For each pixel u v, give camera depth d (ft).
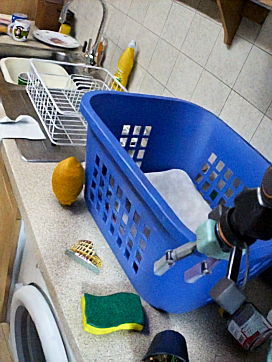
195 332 2.114
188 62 3.961
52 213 2.559
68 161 2.496
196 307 2.217
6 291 3.809
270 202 1.014
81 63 5.436
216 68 3.602
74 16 6.643
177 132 3.193
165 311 2.159
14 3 6.323
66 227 2.494
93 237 2.507
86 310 1.904
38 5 6.247
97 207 2.769
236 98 3.395
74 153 3.326
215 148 3.024
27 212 2.475
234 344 2.123
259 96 3.160
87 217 2.656
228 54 3.451
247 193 1.137
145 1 4.630
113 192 2.255
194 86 3.895
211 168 3.040
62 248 2.322
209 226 1.253
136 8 4.819
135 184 1.862
